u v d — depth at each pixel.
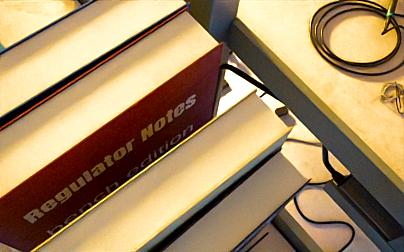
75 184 0.299
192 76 0.297
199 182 0.248
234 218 0.266
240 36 0.559
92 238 0.233
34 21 0.569
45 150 0.256
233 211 0.268
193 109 0.349
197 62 0.285
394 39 0.588
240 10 0.594
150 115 0.298
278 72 0.536
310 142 1.164
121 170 0.341
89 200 0.343
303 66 0.563
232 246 0.259
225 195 0.269
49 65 0.279
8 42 0.555
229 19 0.550
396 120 0.539
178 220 0.244
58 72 0.277
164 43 0.290
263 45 0.543
